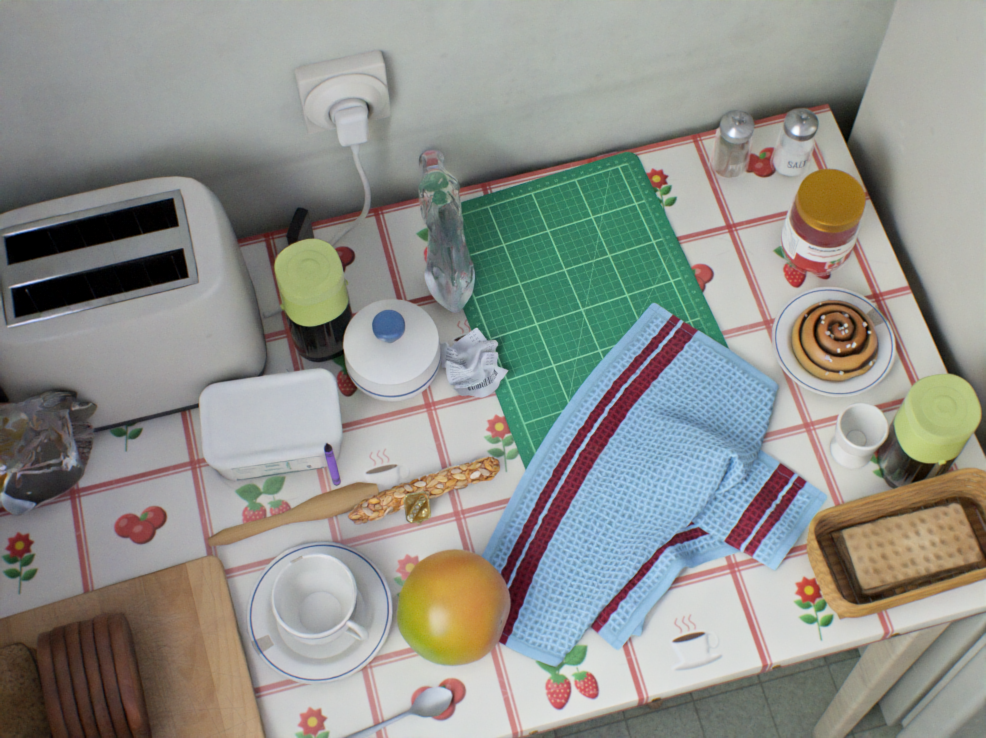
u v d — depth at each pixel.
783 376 1.519
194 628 1.392
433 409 1.507
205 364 1.436
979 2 1.318
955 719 1.790
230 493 1.470
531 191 1.619
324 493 1.464
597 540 1.432
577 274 1.572
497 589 1.340
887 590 1.403
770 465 1.472
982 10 1.316
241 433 1.436
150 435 1.499
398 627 1.351
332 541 1.446
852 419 1.461
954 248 1.485
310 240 1.445
